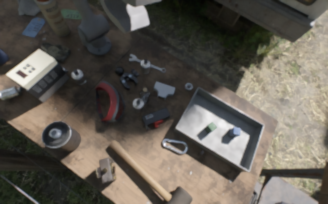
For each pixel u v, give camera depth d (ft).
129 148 2.091
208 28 6.841
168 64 2.614
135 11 1.200
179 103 2.395
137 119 2.237
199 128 2.285
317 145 5.510
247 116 2.285
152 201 1.910
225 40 6.694
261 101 5.868
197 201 1.965
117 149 1.985
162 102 2.369
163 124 2.255
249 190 2.080
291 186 3.429
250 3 4.906
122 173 1.978
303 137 5.554
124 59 2.552
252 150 2.172
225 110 2.432
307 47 7.131
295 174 2.851
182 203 1.759
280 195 3.338
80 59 2.462
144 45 2.692
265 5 4.741
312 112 5.958
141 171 1.913
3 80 2.213
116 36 2.692
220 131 2.306
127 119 2.221
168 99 2.397
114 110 2.015
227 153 2.206
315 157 5.348
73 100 2.226
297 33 4.836
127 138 2.132
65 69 2.233
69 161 1.957
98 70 2.432
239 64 6.351
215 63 6.228
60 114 2.140
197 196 1.985
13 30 2.504
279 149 5.281
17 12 2.629
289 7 4.709
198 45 6.445
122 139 2.120
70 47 2.516
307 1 4.375
